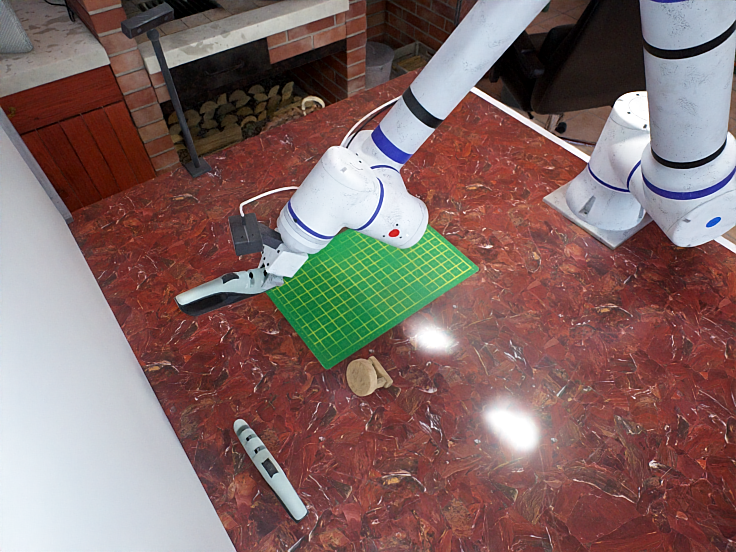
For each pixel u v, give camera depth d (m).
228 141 2.579
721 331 1.069
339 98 2.707
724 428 0.933
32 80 1.663
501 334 1.065
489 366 1.017
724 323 1.082
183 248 1.224
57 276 0.635
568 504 0.850
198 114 2.552
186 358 1.030
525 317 1.093
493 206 1.316
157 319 1.091
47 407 0.304
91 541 0.251
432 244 1.227
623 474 0.881
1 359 0.275
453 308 1.108
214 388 0.987
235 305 1.114
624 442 0.917
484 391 0.982
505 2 0.736
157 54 1.139
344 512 0.842
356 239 1.239
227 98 2.639
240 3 2.140
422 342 1.053
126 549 0.296
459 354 1.034
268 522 0.833
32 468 0.233
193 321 1.088
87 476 0.303
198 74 2.027
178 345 1.049
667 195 0.945
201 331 1.071
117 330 0.981
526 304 1.115
